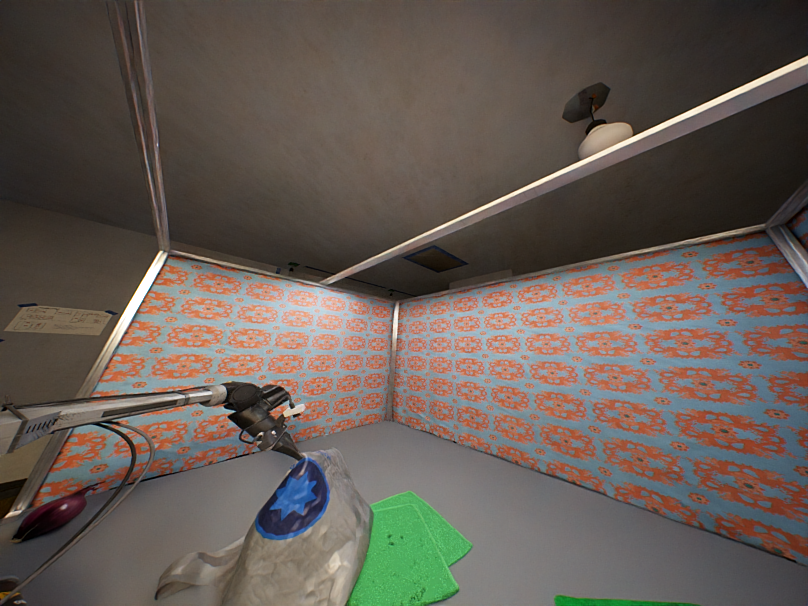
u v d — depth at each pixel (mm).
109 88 638
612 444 593
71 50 557
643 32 505
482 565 376
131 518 462
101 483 547
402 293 2844
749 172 879
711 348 531
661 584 351
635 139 326
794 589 348
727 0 457
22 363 1066
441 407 975
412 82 608
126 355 627
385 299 1335
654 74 580
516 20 491
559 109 667
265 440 400
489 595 330
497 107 666
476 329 980
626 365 619
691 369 545
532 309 846
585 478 610
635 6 468
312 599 304
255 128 745
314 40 530
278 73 595
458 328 1046
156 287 701
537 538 433
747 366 489
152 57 567
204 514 477
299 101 661
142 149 343
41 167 930
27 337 1091
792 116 673
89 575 346
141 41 221
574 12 478
